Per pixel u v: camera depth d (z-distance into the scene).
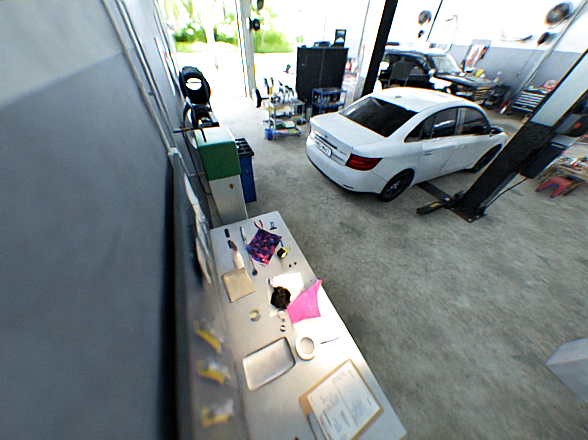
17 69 0.268
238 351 0.968
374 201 3.301
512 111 7.357
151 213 0.611
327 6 15.328
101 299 0.301
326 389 0.870
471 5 8.063
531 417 1.437
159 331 0.447
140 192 0.573
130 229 0.453
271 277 1.268
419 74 6.558
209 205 3.099
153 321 0.434
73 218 0.293
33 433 0.172
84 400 0.227
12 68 0.260
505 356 1.721
